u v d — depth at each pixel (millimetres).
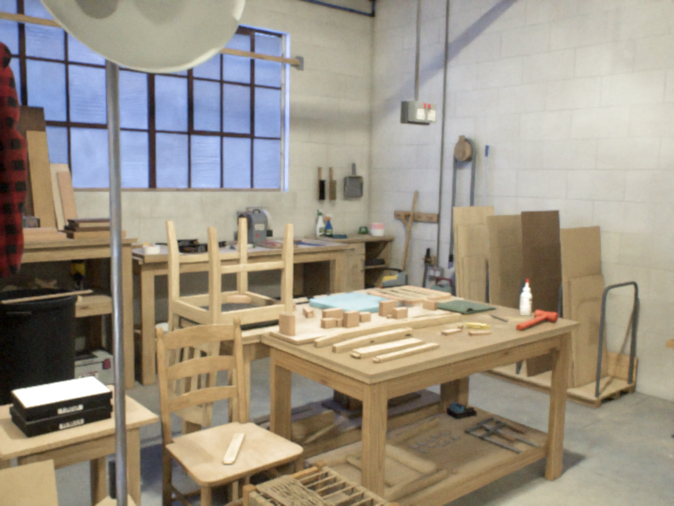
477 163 5498
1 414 2051
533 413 4082
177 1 933
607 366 4669
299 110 5920
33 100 4556
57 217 4550
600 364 4176
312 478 2308
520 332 2884
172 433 3655
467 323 2948
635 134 4440
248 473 2234
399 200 6250
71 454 1938
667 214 4309
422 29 5882
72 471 3169
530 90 5055
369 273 6598
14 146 2231
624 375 4574
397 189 6262
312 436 3162
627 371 4555
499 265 4849
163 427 2432
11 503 1674
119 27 886
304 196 6064
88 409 1982
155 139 5120
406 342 2584
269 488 2157
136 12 903
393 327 2840
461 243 5037
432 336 2779
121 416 968
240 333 2647
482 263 5192
